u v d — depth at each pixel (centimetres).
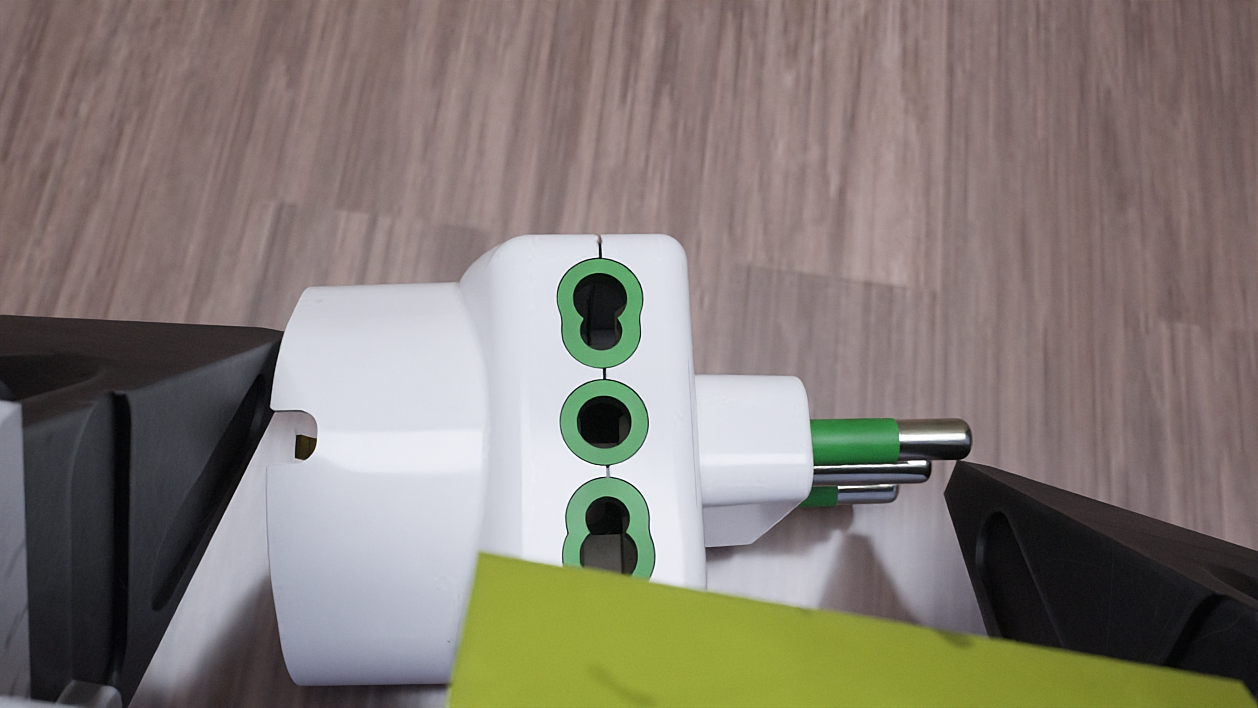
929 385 16.1
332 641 11.1
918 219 16.9
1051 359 16.4
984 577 11.8
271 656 14.2
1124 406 16.2
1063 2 18.4
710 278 16.4
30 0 16.9
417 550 10.7
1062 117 17.7
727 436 11.1
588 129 17.0
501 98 17.0
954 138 17.4
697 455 10.7
